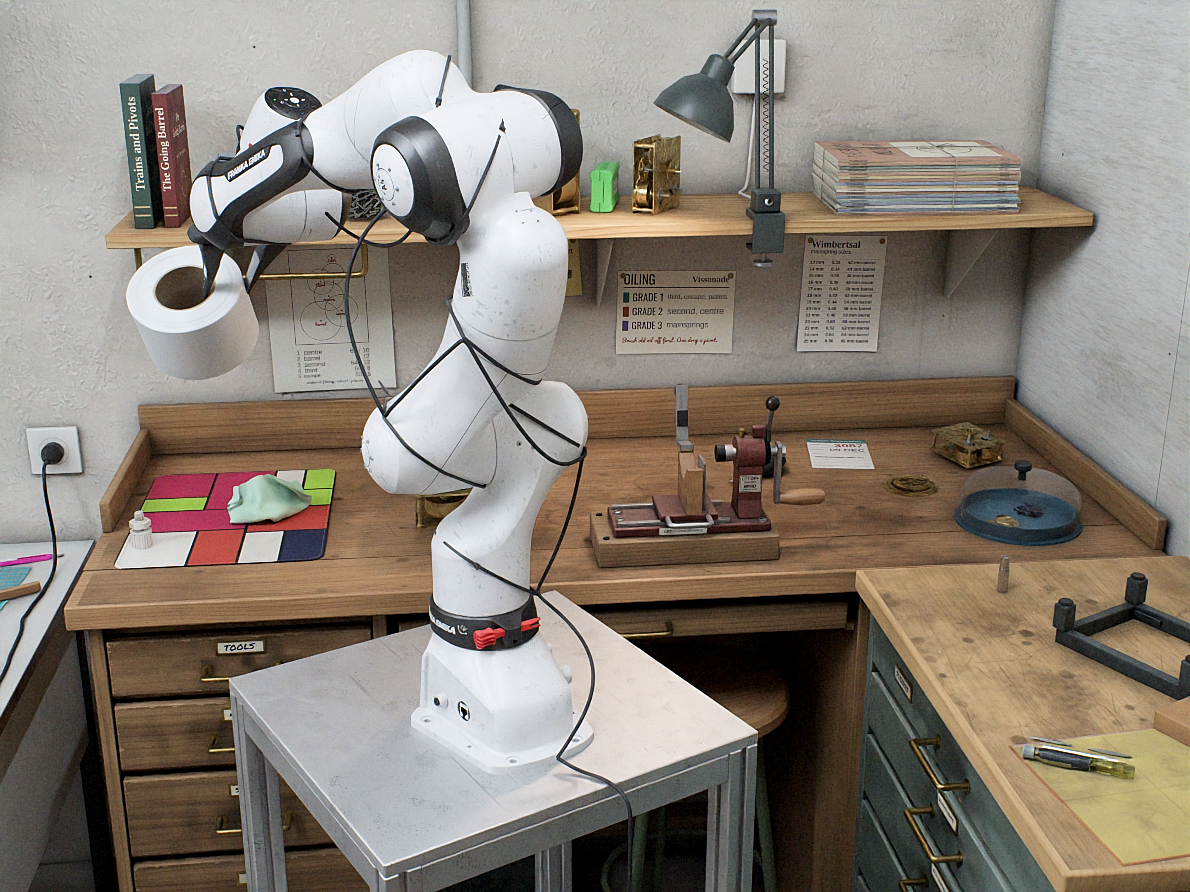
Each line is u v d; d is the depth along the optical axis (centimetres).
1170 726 162.1
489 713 158.8
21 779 225.6
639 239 253.9
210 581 206.0
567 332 258.2
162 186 221.3
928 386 266.3
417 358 256.8
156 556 213.8
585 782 155.9
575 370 260.7
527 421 157.2
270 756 169.1
